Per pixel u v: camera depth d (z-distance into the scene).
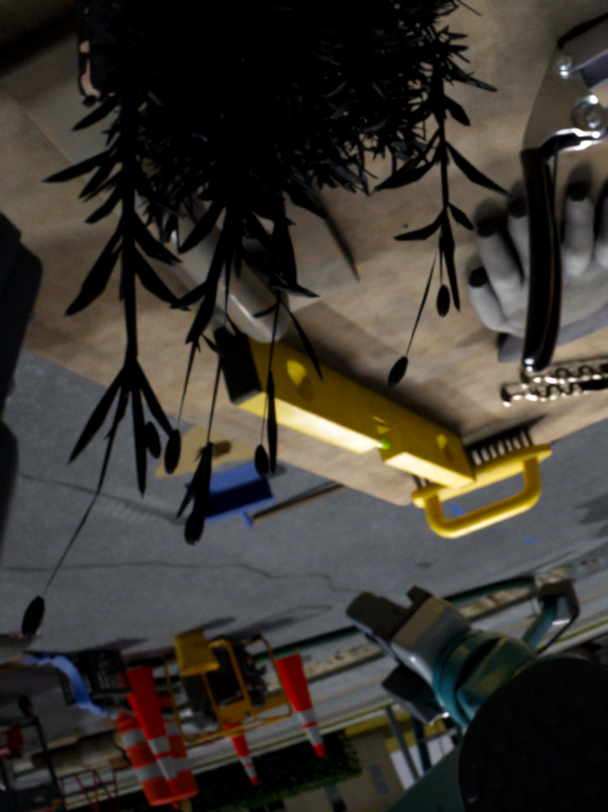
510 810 0.112
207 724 5.693
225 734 5.703
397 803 0.527
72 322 0.503
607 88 0.531
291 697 7.181
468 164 0.206
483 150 0.540
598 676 0.118
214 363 0.634
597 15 0.465
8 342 0.054
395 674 0.644
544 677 0.122
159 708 5.698
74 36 0.305
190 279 0.500
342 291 0.622
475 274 0.674
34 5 0.295
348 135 0.219
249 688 5.846
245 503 3.357
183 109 0.191
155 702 5.678
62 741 8.157
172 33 0.169
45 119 0.335
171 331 0.568
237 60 0.185
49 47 0.304
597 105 0.460
